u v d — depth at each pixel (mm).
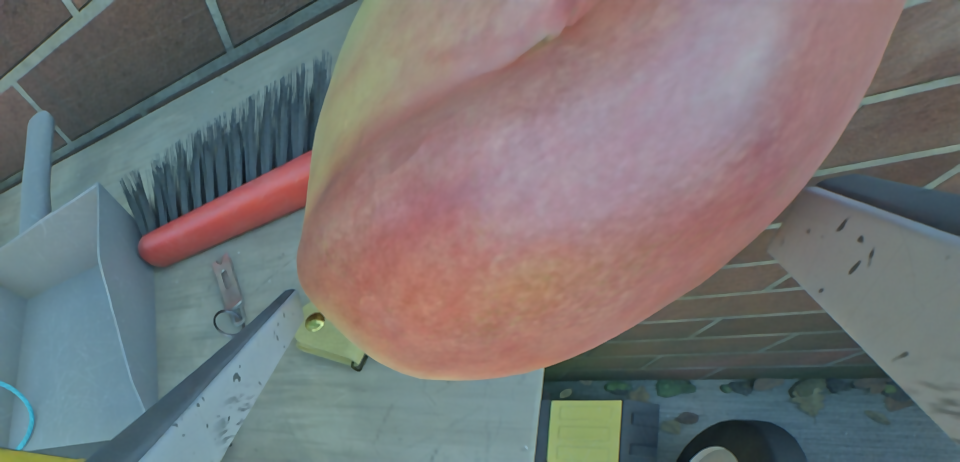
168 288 309
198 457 65
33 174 323
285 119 225
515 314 55
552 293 51
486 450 180
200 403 64
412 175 51
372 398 212
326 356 227
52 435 365
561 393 842
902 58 244
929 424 599
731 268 443
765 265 430
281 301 91
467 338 61
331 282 70
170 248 283
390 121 54
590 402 751
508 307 54
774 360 625
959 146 287
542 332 57
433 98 51
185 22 287
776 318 519
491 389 182
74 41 313
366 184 55
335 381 224
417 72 51
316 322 216
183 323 295
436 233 52
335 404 222
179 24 289
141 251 290
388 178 53
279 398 242
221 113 302
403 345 69
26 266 365
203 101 315
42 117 331
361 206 57
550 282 50
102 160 383
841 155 306
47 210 324
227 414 72
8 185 499
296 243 250
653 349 651
